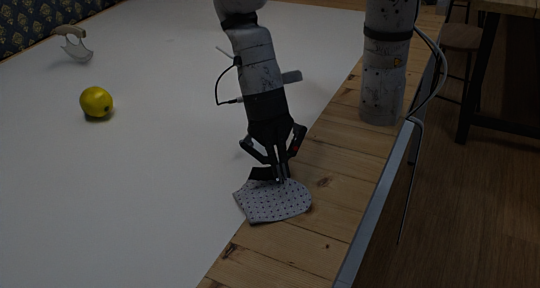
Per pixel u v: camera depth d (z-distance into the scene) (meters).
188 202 0.746
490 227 1.554
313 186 0.761
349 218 0.694
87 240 0.685
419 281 1.391
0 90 1.152
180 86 1.094
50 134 0.950
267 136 0.711
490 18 1.585
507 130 1.822
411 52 1.180
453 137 2.018
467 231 1.548
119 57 1.271
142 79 1.141
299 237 0.668
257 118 0.692
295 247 0.652
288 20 1.427
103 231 0.700
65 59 1.290
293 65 1.151
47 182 0.812
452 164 1.859
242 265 0.631
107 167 0.839
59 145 0.912
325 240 0.660
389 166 1.537
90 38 1.419
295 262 0.629
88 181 0.807
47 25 1.462
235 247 0.659
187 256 0.649
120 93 1.085
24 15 1.377
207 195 0.757
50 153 0.890
